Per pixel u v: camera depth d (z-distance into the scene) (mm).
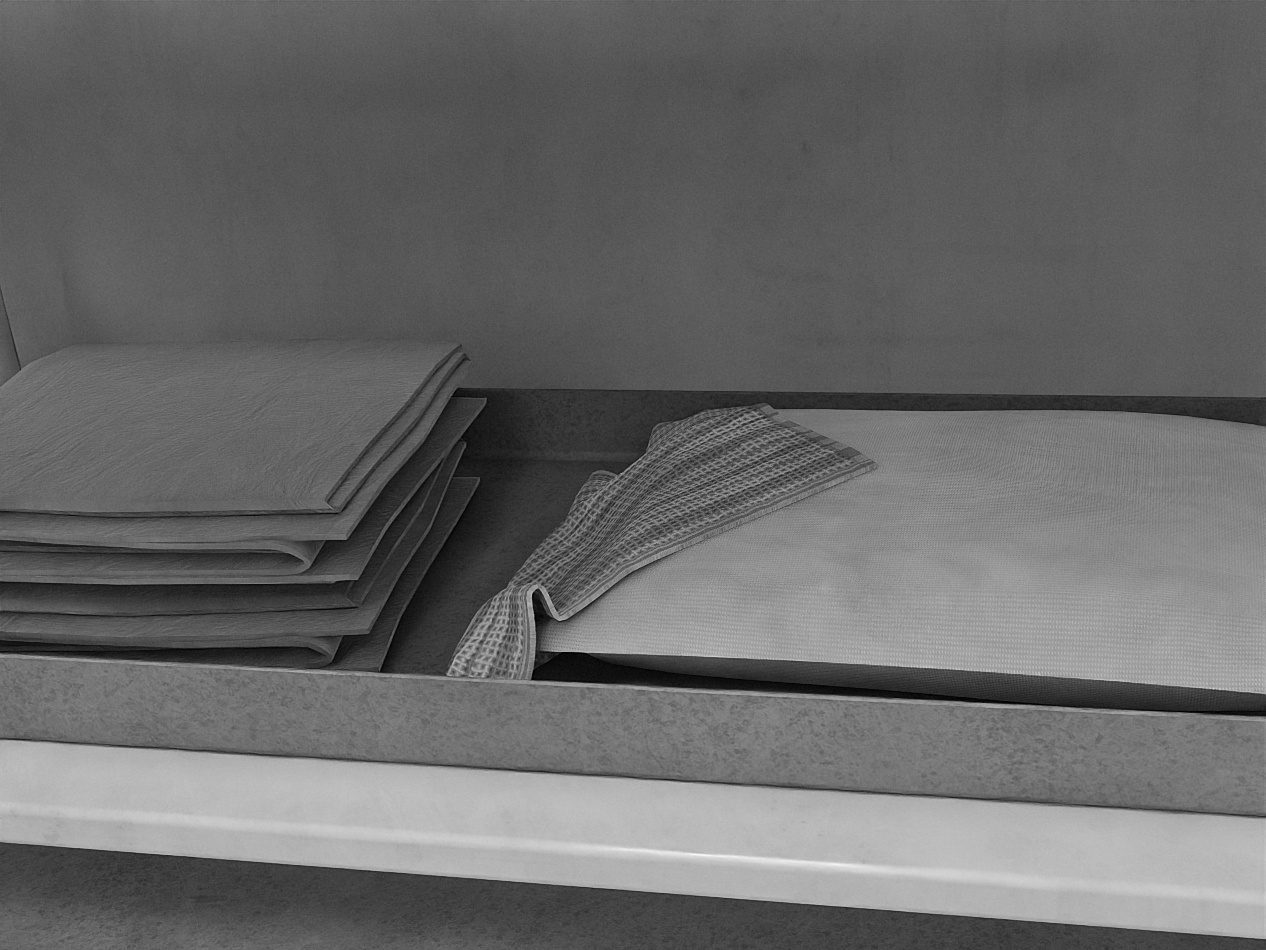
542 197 1590
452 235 1623
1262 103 1428
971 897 947
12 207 1710
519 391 1452
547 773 1059
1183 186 1467
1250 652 1000
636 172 1563
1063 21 1437
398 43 1564
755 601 1076
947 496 1117
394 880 1274
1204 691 1005
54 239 1714
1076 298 1522
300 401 1263
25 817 1070
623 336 1625
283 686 1072
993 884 942
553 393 1446
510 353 1657
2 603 1176
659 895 1237
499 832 1009
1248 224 1467
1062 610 1030
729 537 1116
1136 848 953
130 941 1234
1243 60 1419
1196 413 1338
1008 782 991
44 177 1690
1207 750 957
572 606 1099
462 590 1268
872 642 1054
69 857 1329
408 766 1077
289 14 1575
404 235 1633
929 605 1050
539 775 1057
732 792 1027
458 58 1557
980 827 979
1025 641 1032
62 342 1757
